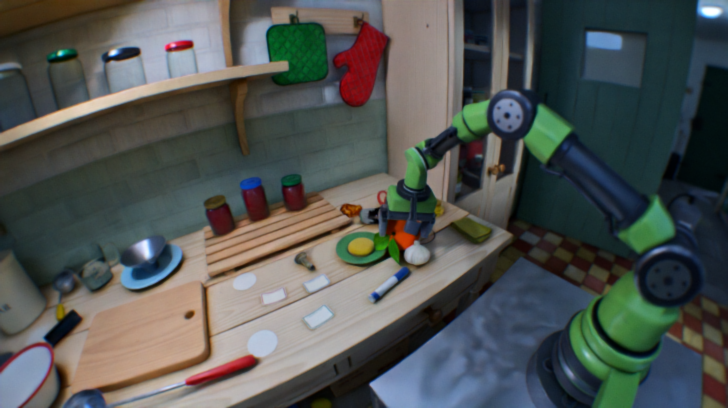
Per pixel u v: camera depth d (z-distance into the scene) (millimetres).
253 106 719
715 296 915
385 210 534
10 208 349
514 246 1821
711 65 1797
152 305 424
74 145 442
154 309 415
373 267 570
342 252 596
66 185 452
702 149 2251
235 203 792
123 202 575
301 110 815
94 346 306
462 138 356
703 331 768
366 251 589
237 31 605
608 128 1353
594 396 215
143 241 571
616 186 203
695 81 2067
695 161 2391
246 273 559
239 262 557
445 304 613
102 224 547
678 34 787
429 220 520
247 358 346
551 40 1419
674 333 846
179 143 628
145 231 638
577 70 1370
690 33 729
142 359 310
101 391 246
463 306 763
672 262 151
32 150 364
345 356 393
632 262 1435
